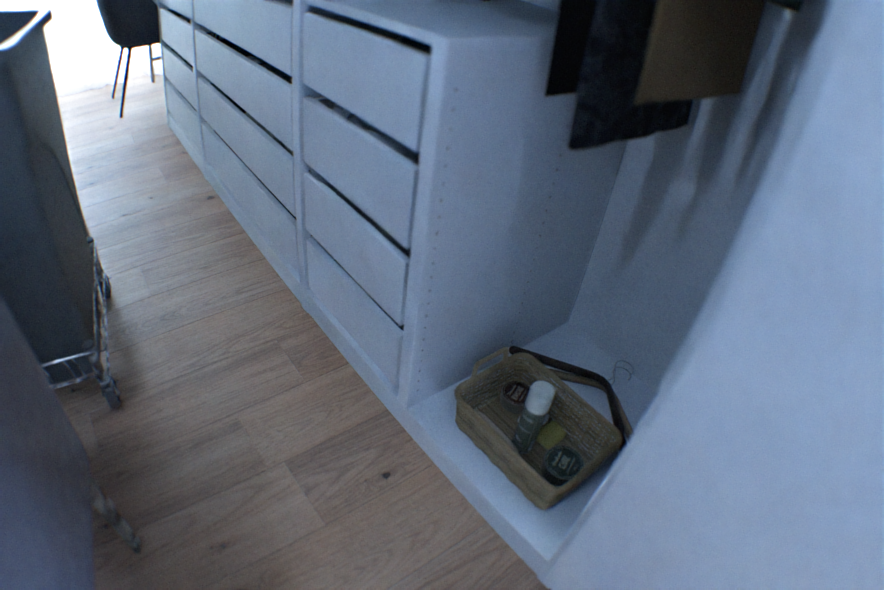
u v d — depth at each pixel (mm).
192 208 1888
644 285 1234
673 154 1056
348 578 926
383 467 1143
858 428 382
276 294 1559
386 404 1271
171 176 2073
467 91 760
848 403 386
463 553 1000
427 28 730
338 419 1231
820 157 352
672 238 1129
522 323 1309
